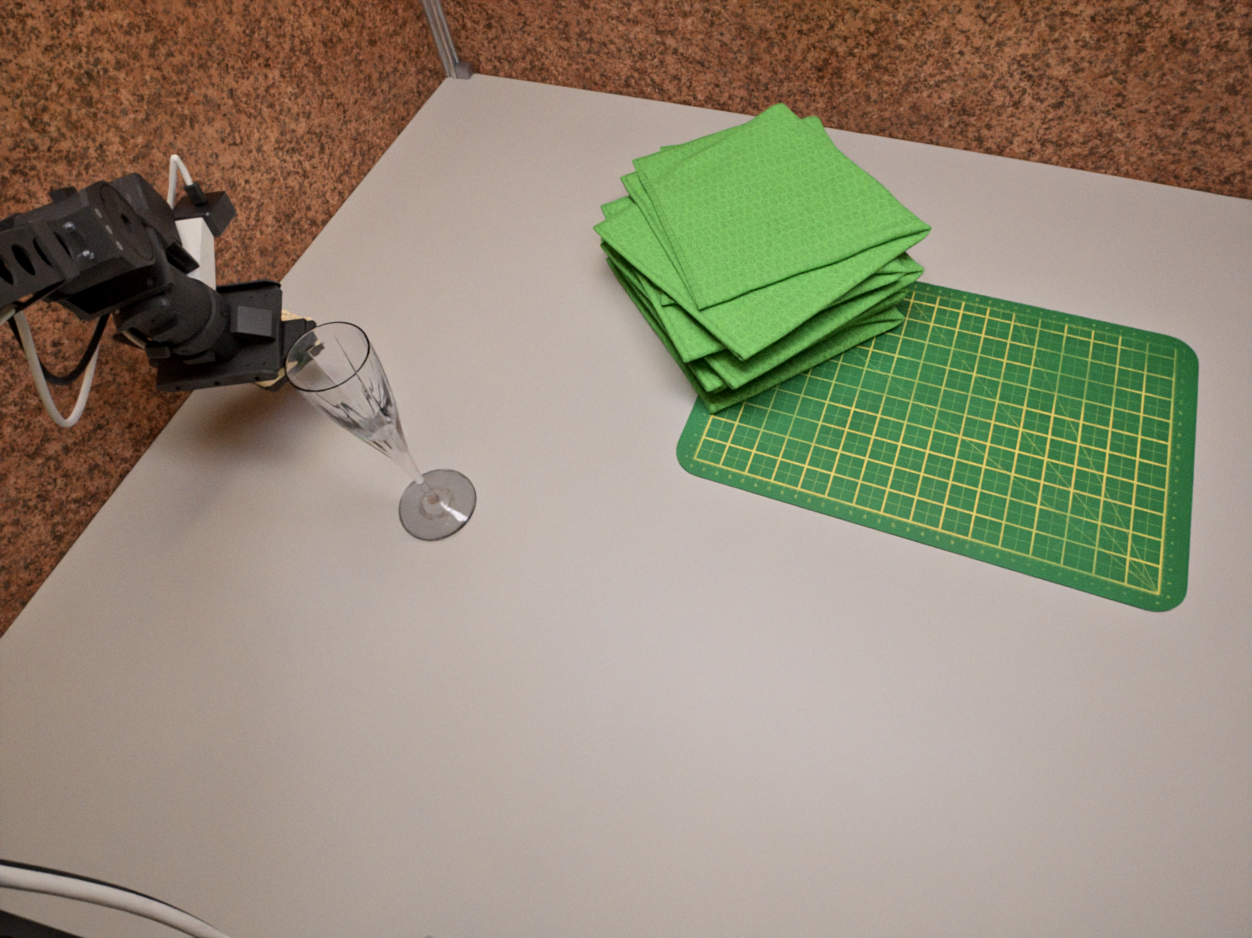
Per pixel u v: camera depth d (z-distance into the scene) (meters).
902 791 0.552
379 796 0.588
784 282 0.684
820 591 0.636
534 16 0.957
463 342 0.816
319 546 0.707
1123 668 0.579
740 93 0.940
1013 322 0.752
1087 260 0.785
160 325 0.568
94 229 0.461
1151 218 0.806
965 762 0.557
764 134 0.793
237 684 0.647
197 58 0.717
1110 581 0.611
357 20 0.890
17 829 0.602
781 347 0.689
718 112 0.970
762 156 0.774
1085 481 0.658
